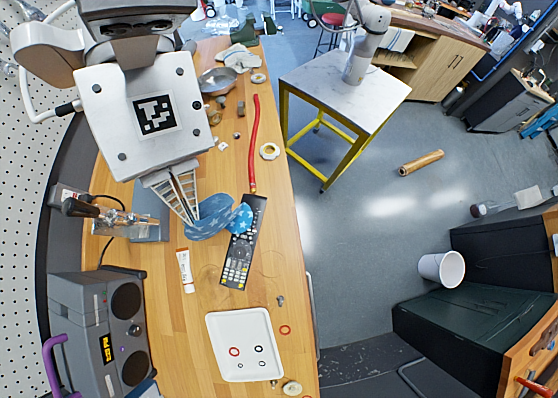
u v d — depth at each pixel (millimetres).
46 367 91
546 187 1047
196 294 335
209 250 364
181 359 284
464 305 588
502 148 1305
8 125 144
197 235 222
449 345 443
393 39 820
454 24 747
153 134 108
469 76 1147
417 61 1052
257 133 447
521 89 619
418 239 1131
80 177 360
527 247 442
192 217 170
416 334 686
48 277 189
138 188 380
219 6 2993
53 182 275
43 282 204
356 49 457
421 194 1238
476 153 1312
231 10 2772
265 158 411
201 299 331
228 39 645
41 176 232
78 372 131
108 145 90
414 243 1126
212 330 294
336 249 1173
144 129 102
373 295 1044
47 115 67
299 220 1257
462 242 950
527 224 455
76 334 157
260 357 280
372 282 1075
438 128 1433
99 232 236
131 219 245
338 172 895
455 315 556
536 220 401
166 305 328
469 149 1333
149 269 356
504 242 600
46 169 245
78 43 55
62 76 71
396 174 1309
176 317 318
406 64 1098
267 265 347
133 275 321
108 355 178
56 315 166
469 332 391
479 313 467
